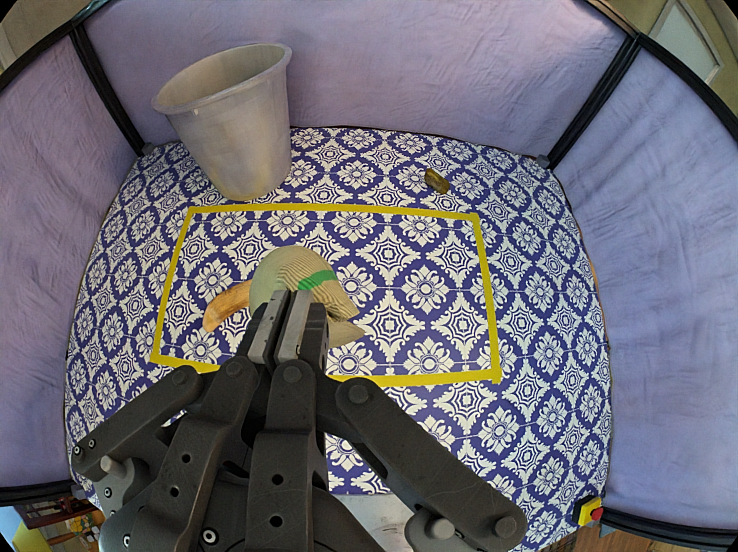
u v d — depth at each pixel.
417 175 0.691
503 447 0.436
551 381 0.497
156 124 0.611
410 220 0.628
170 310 0.490
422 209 0.644
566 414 0.464
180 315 0.489
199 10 0.301
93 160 0.450
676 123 0.227
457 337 0.526
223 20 0.357
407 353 0.506
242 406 0.057
